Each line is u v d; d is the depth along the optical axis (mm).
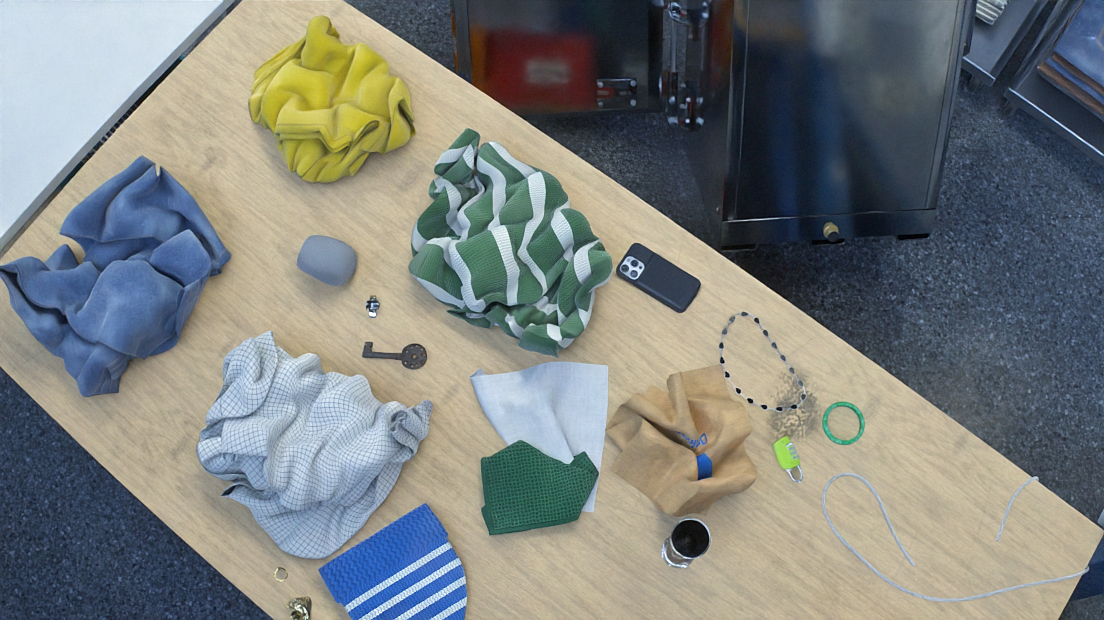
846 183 2402
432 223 1794
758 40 2182
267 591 1622
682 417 1653
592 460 1699
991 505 1678
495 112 1909
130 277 1692
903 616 1618
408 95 1870
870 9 2153
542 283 1752
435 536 1628
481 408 1727
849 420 1726
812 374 1752
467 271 1726
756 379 1748
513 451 1673
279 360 1672
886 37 2193
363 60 1859
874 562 1647
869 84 2257
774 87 2249
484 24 2602
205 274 1726
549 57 2666
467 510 1671
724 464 1698
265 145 1883
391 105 1804
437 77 1933
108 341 1649
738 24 2158
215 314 1775
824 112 2291
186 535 1649
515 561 1645
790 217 2445
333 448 1601
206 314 1775
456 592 1603
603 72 2701
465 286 1711
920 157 2374
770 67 2220
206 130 1893
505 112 1909
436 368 1749
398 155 1878
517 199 1766
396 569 1611
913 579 1638
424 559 1618
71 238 1783
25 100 1916
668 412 1695
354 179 1862
